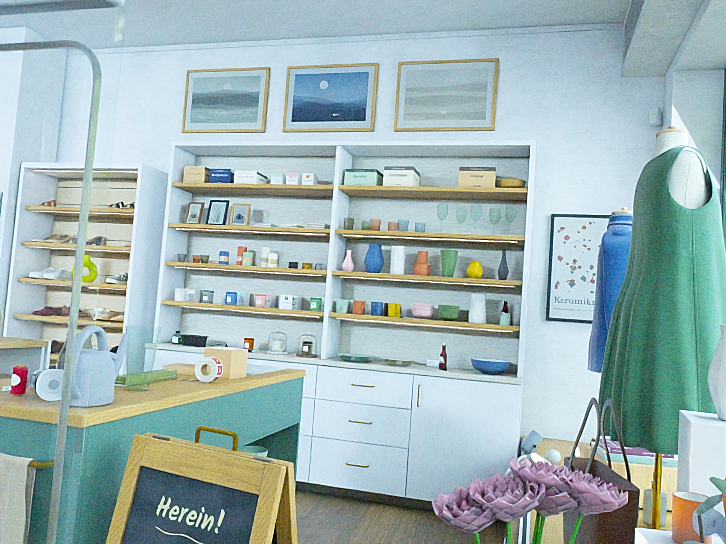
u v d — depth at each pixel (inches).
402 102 174.41
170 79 196.01
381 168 174.92
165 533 58.28
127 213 182.12
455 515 31.39
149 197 183.02
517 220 163.93
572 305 158.27
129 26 185.42
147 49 198.64
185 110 192.33
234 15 173.34
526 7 157.30
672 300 78.78
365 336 172.30
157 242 188.00
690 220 79.99
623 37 159.63
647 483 100.52
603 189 159.34
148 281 184.70
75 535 59.76
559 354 158.98
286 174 182.43
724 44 131.36
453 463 148.86
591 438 155.42
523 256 162.80
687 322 77.79
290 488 56.16
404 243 171.47
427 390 151.86
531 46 167.04
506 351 162.03
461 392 149.68
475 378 148.61
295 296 174.20
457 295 166.52
